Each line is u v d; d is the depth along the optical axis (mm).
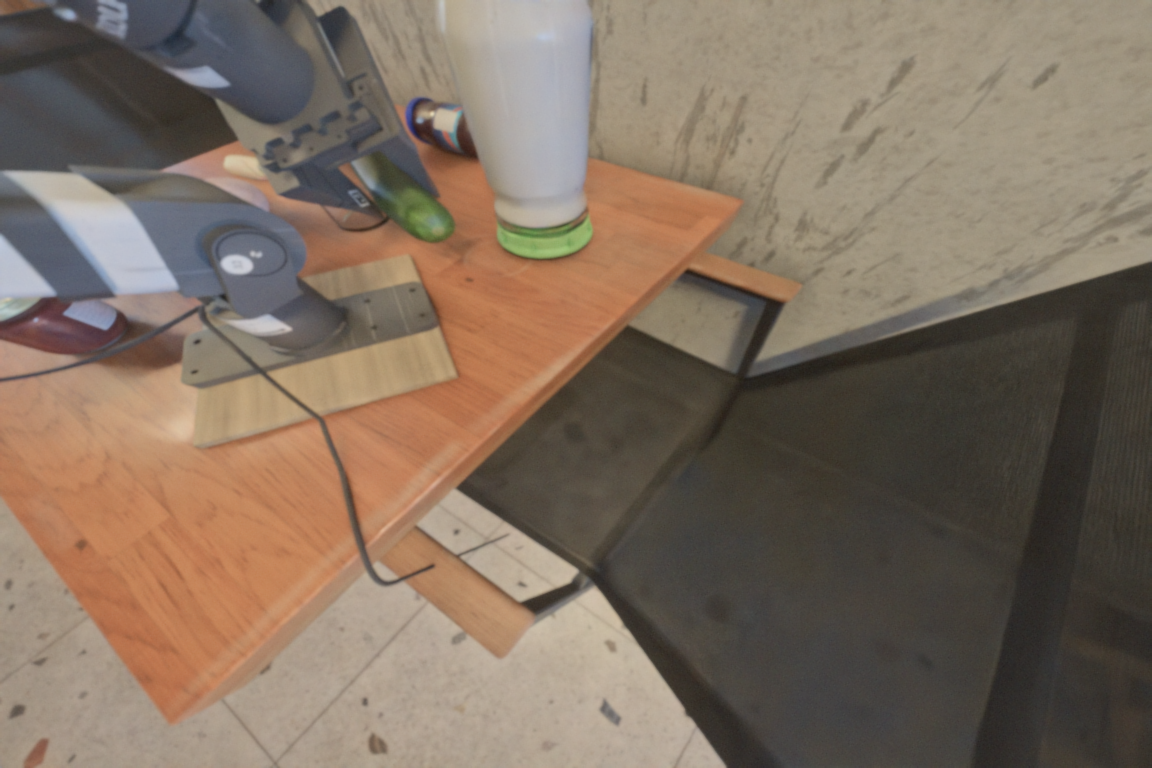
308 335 268
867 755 156
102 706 724
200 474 252
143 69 679
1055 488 181
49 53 607
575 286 338
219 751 684
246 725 702
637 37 331
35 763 683
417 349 294
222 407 270
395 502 237
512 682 724
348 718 703
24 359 312
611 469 548
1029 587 160
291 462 254
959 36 238
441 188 434
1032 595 157
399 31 458
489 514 898
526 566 834
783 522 305
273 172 232
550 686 719
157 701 187
